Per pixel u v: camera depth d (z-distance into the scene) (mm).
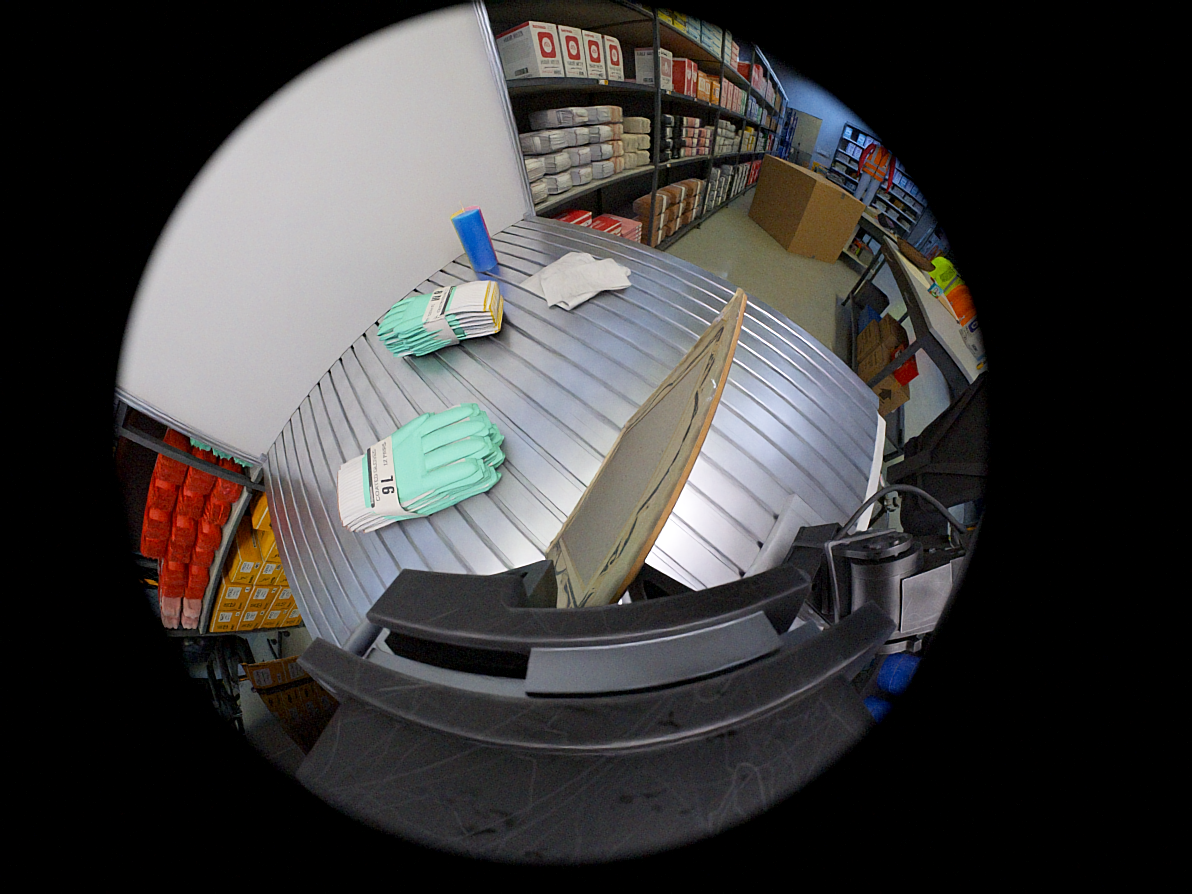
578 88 481
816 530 194
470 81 222
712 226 1925
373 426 423
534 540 308
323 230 305
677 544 269
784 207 1420
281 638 858
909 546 61
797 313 1353
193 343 180
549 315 440
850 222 1016
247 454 395
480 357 425
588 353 393
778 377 327
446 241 542
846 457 259
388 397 428
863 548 102
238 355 291
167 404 157
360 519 271
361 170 269
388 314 412
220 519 392
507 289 493
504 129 380
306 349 435
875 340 762
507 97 292
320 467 396
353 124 176
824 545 149
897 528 643
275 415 439
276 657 763
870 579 79
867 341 854
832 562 131
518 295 478
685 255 1724
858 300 1073
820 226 1252
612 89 520
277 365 389
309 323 408
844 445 261
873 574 77
